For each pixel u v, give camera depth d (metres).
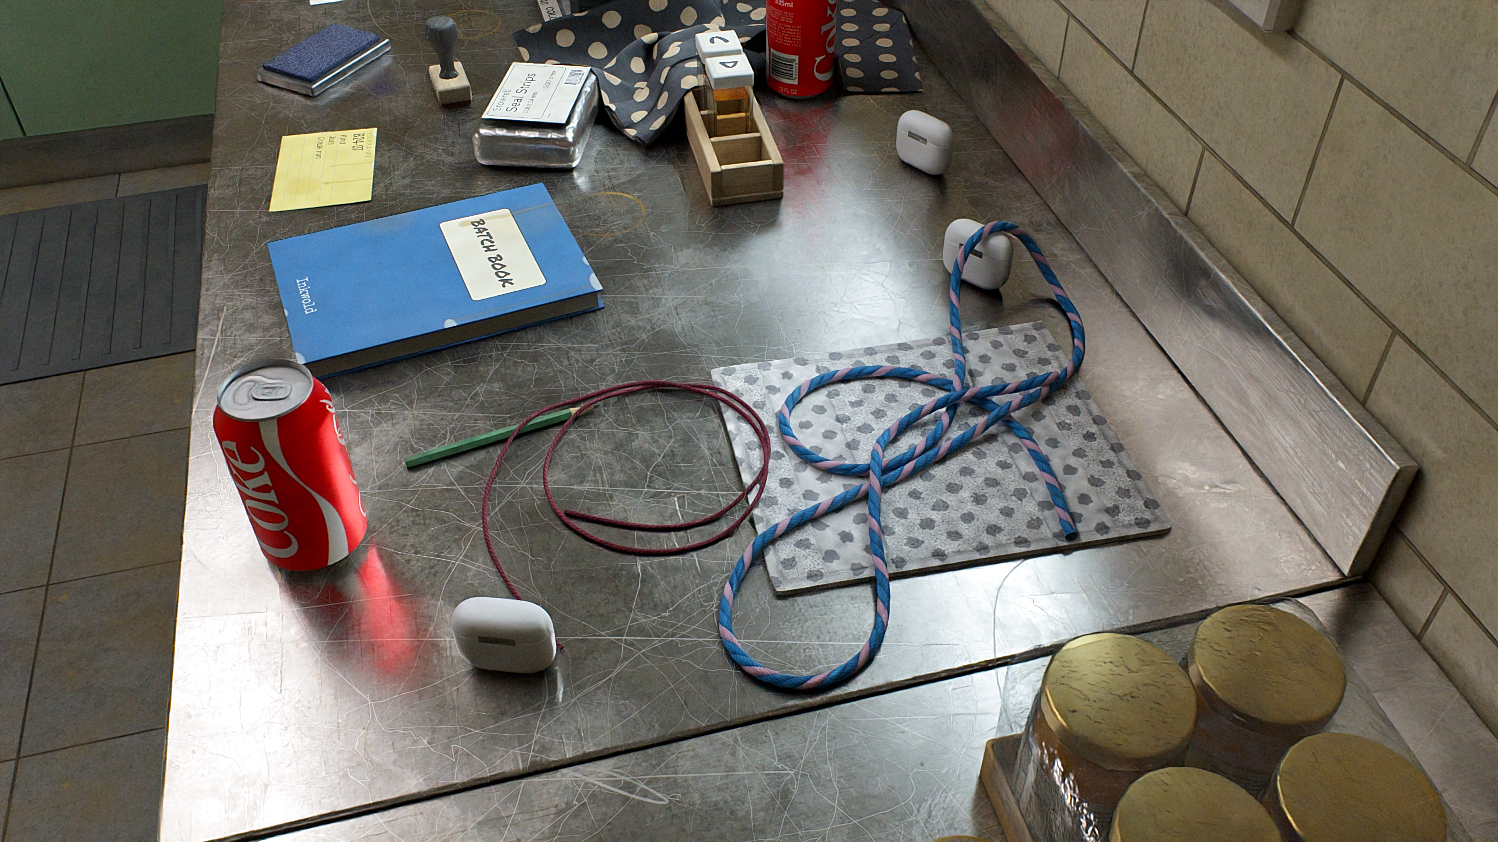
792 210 1.023
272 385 0.684
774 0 1.096
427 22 1.112
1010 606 0.724
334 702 0.676
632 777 0.643
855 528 0.763
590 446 0.821
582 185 1.050
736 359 0.885
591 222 1.010
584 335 0.905
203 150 2.690
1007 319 0.919
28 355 2.224
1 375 2.185
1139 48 0.883
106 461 2.038
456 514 0.777
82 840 1.552
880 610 0.712
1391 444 0.692
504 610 0.663
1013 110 1.056
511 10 1.292
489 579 0.739
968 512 0.772
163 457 2.045
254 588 0.734
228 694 0.680
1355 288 0.711
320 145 1.096
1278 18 0.715
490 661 0.679
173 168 2.689
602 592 0.732
